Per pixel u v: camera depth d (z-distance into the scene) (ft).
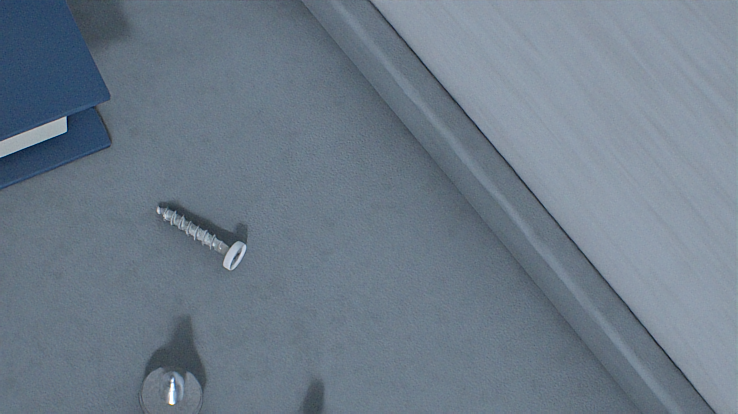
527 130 1.578
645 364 1.562
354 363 1.588
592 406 1.605
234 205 1.645
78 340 1.555
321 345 1.591
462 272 1.650
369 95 1.727
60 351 1.547
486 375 1.603
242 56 1.726
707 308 1.468
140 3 1.737
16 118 1.531
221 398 1.551
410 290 1.633
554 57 1.463
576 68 1.441
